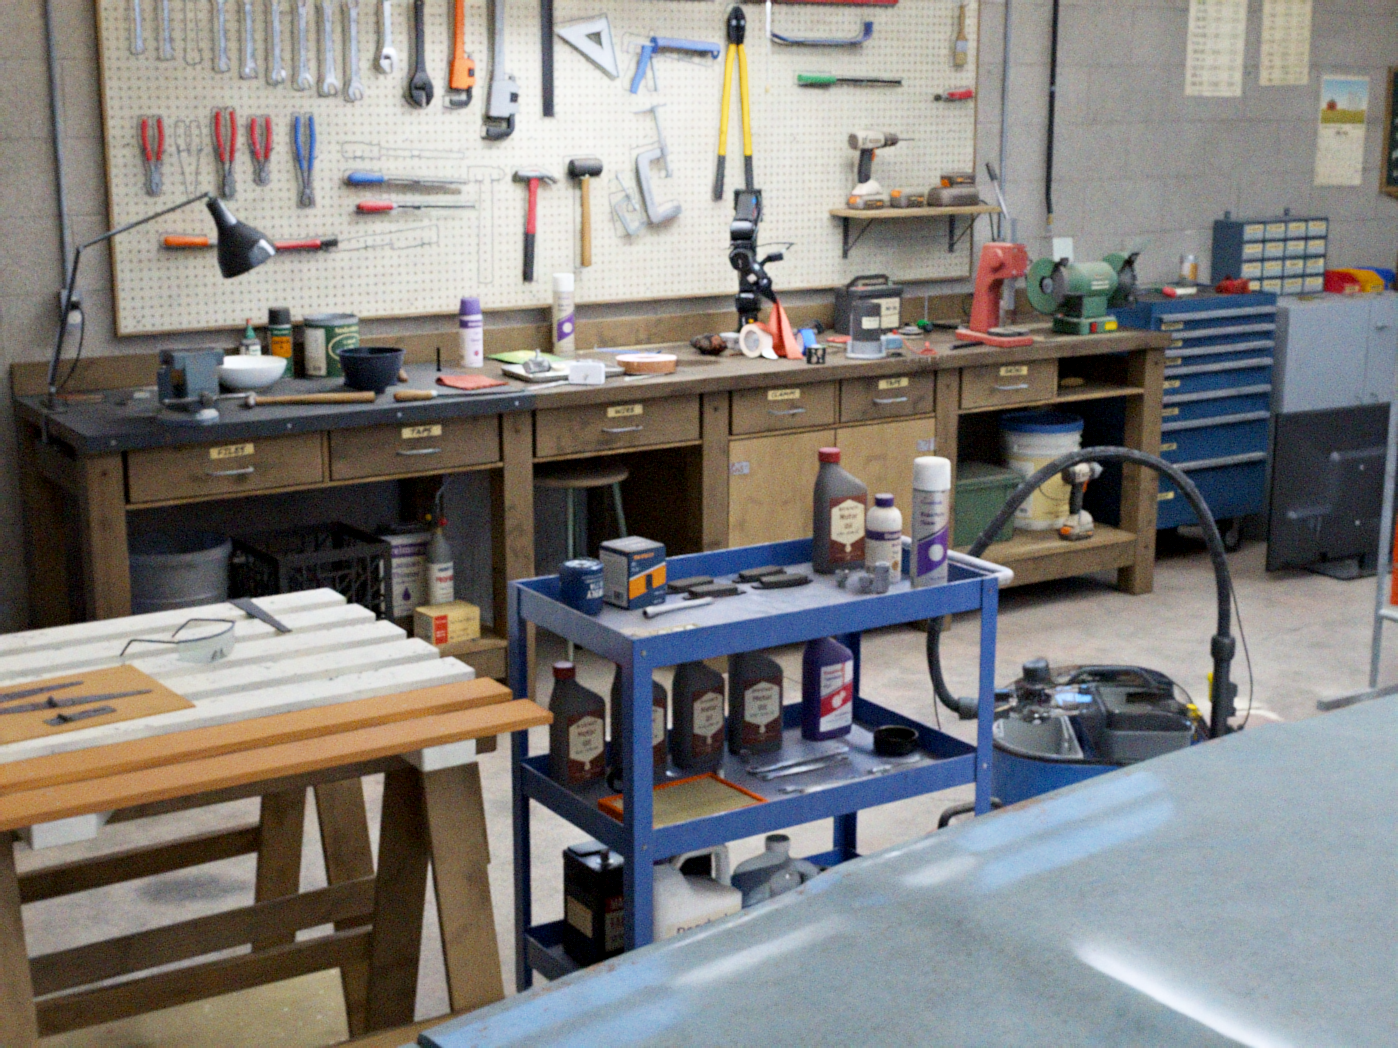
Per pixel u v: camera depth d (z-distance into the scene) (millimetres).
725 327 6418
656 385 5517
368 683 3244
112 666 3335
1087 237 7261
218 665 3361
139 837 4611
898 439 6067
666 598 3477
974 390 6193
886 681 5804
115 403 5107
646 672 3072
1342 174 7940
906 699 5638
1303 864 1700
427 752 2986
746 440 5759
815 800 3312
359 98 5619
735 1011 1551
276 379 5344
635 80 6045
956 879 1736
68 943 4050
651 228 6220
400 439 5158
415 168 5752
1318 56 7740
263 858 3872
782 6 6328
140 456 4792
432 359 5875
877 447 6028
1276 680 5821
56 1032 3143
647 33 6082
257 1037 3656
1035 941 1596
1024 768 4424
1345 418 6911
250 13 5377
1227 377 7099
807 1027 1515
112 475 4764
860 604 3285
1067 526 6629
